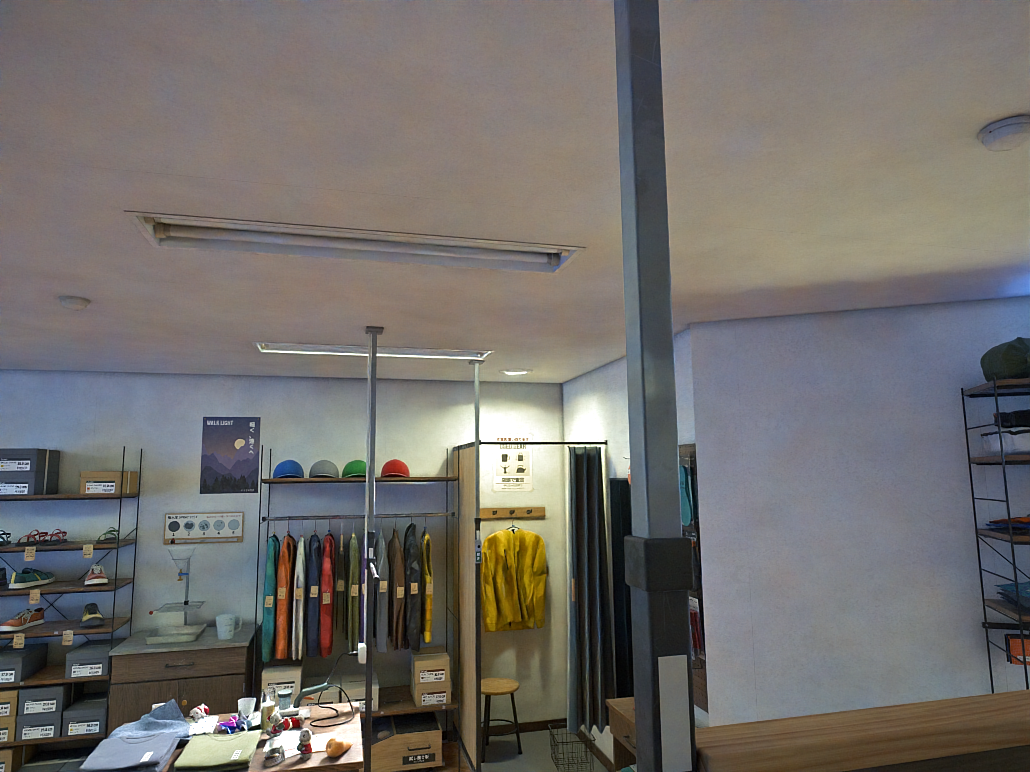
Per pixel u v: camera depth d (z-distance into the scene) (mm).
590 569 4082
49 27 1027
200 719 2747
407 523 4619
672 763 411
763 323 2984
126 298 2556
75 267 2179
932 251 2118
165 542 4217
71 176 1529
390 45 1079
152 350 3584
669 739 413
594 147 1422
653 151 468
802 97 1242
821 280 2423
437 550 4646
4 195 1626
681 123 1329
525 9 999
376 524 4566
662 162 468
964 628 2608
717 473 2969
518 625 4686
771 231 1927
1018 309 2681
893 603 2694
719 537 2933
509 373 4499
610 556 4072
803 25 1042
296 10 996
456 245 2184
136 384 4305
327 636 3925
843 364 2860
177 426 4333
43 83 1171
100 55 1096
